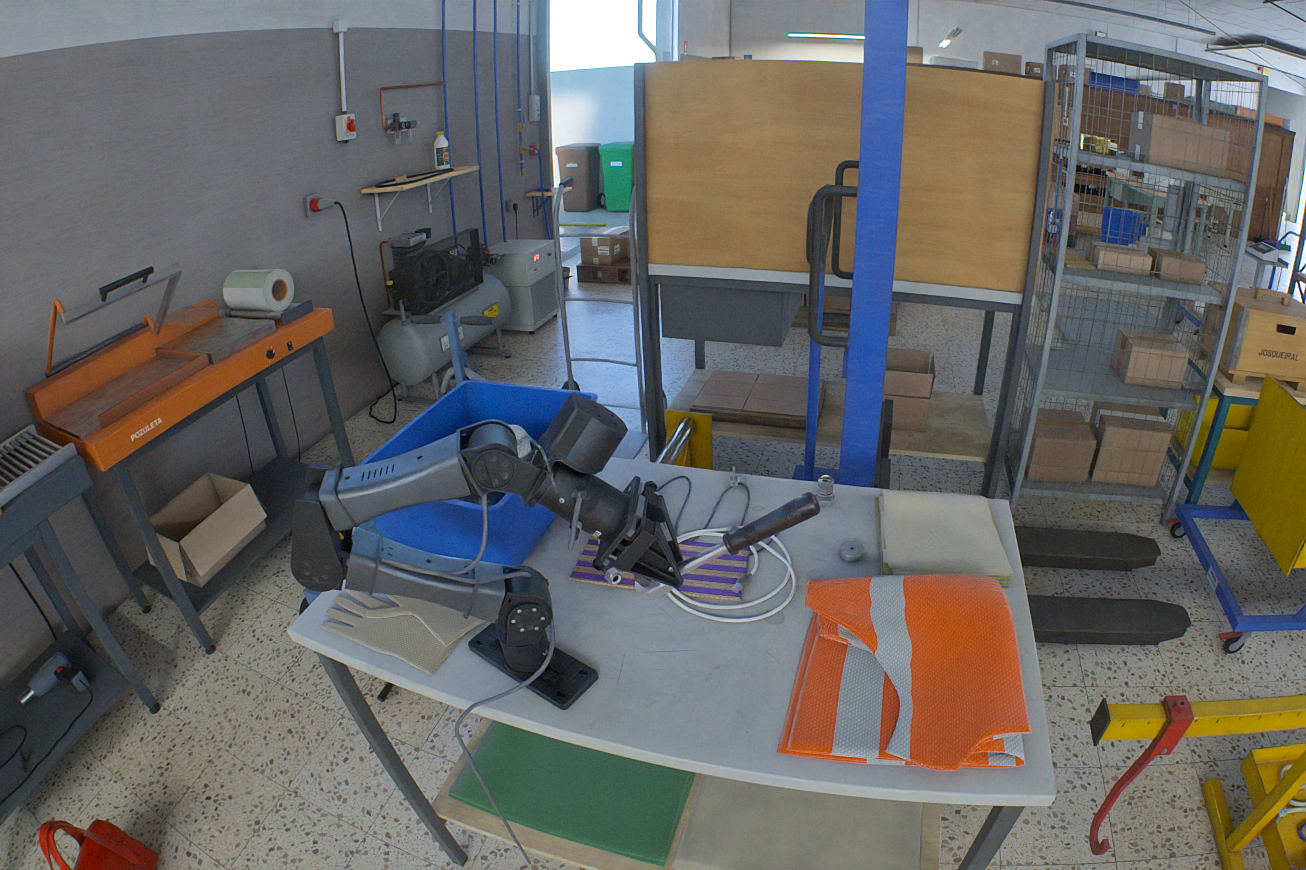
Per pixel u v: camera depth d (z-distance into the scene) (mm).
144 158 1630
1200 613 1933
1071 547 2184
